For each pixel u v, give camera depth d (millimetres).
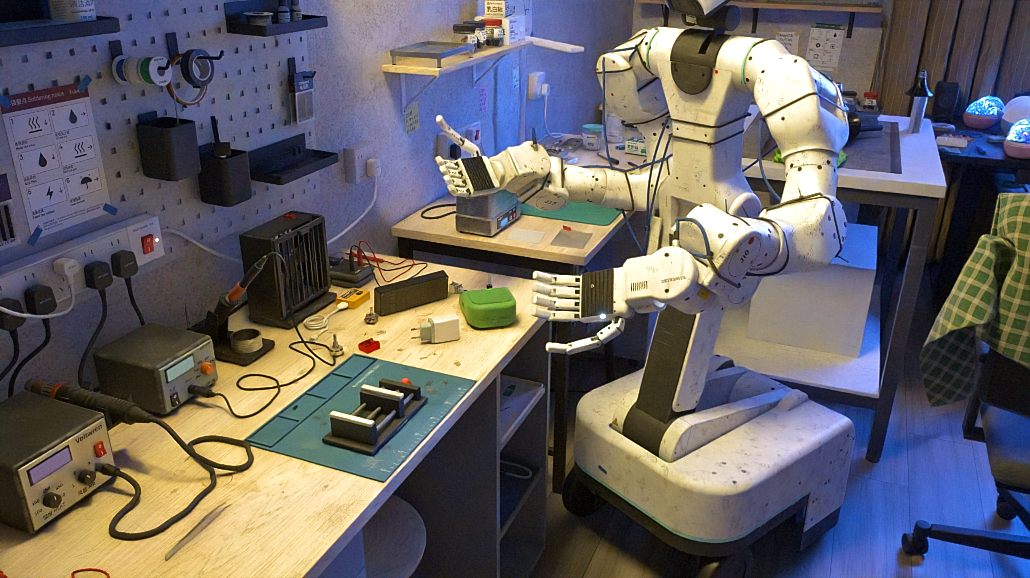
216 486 1148
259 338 1485
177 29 1416
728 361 2288
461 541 1777
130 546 1036
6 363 1243
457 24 2247
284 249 1623
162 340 1352
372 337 1571
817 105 1397
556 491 2349
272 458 1210
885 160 2359
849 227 2867
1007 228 1551
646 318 2960
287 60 1698
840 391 2463
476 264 2827
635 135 3808
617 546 2155
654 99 1825
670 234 1843
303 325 1616
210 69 1422
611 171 1833
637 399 1947
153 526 1070
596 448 2004
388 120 2143
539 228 2215
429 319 1539
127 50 1328
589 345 1256
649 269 1191
